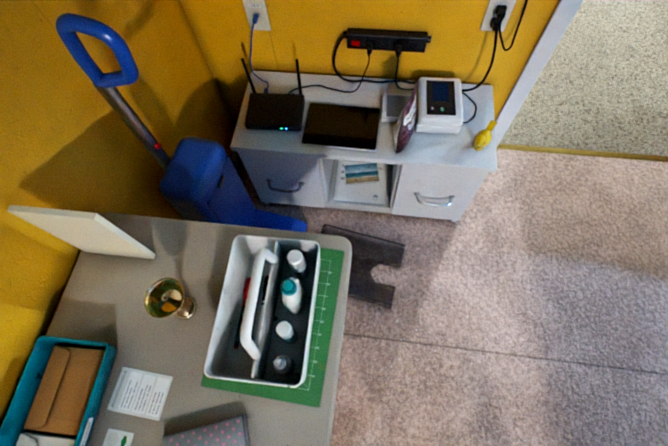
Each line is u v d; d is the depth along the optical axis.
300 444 0.670
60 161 0.790
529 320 1.450
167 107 1.168
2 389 0.709
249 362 0.724
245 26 1.236
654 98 1.846
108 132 0.923
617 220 1.599
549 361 1.389
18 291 0.723
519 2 1.051
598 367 1.373
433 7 1.096
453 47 1.210
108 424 0.697
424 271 1.546
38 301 0.770
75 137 0.823
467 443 1.295
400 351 1.425
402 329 1.457
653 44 1.986
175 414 0.699
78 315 0.782
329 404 0.694
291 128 1.253
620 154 1.723
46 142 0.752
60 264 0.816
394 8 1.114
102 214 0.876
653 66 1.926
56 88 0.763
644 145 1.741
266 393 0.705
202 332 0.757
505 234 1.596
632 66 1.932
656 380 1.348
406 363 1.407
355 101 1.309
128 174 1.014
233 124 1.715
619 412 1.313
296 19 1.189
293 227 1.578
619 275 1.505
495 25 1.082
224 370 0.717
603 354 1.390
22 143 0.701
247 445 0.666
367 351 1.431
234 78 1.459
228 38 1.289
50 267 0.791
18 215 0.662
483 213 1.639
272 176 1.422
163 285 0.713
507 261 1.548
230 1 1.160
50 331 0.771
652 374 1.356
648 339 1.404
